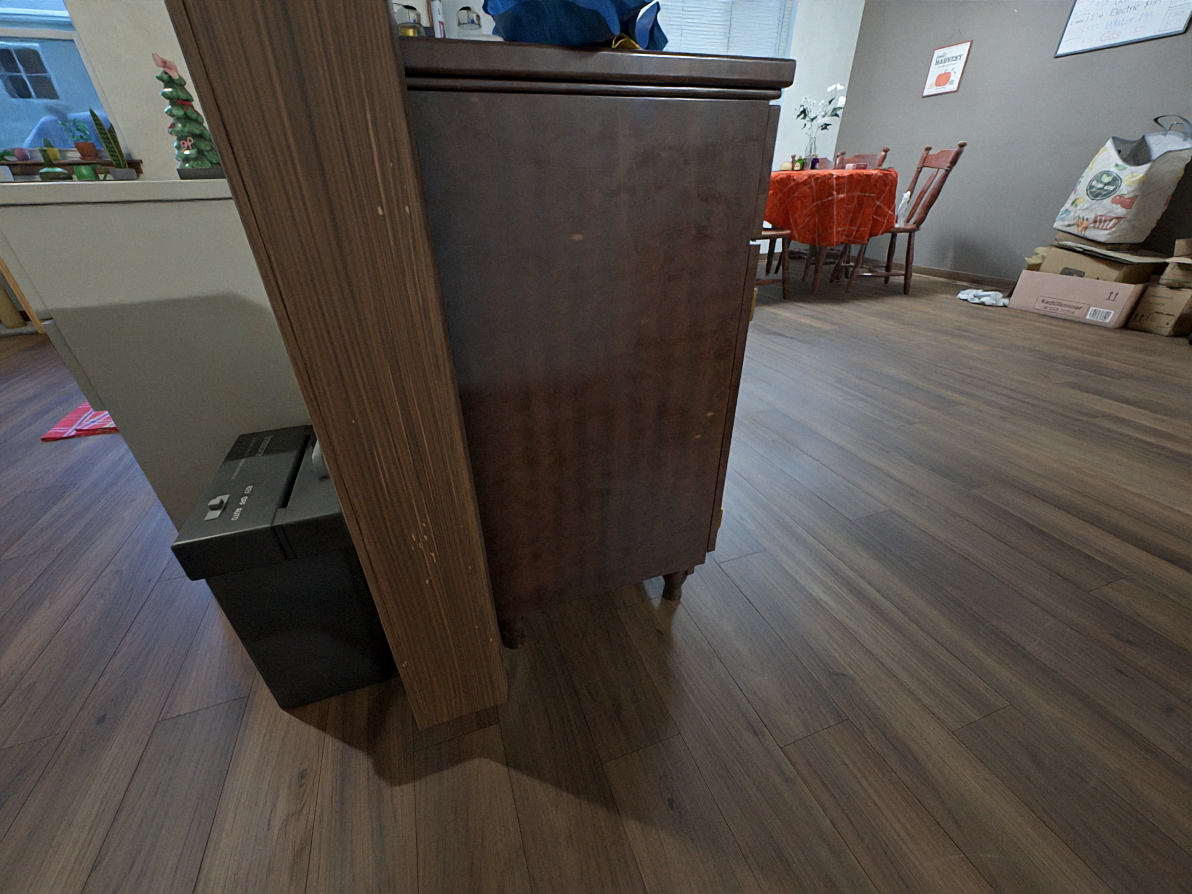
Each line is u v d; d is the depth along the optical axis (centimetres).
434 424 51.5
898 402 176.4
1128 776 66.6
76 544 115.0
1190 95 241.2
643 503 77.9
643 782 67.2
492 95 45.8
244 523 61.6
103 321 74.5
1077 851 59.4
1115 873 57.5
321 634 72.3
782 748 70.8
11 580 104.8
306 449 78.9
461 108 45.5
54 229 67.9
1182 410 165.8
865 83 399.9
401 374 47.8
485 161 48.2
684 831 62.1
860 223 302.9
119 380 78.8
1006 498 123.5
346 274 42.2
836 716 74.8
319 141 37.3
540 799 65.6
